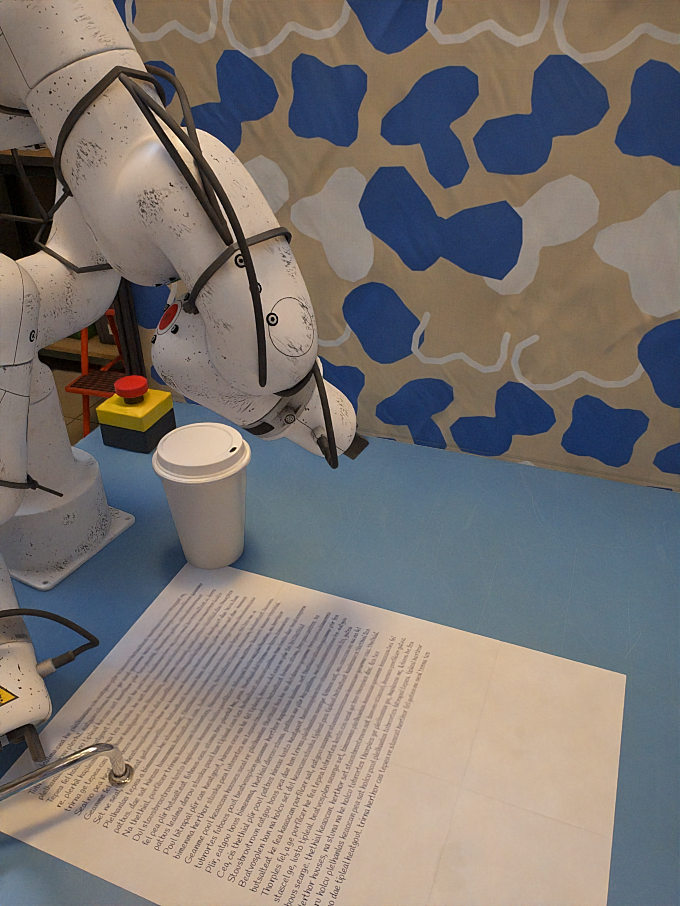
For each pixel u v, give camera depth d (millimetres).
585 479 842
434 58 680
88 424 2380
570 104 660
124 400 897
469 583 696
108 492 830
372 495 820
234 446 667
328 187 780
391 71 699
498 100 679
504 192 720
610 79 639
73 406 2679
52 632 647
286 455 892
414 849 479
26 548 691
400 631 644
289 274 452
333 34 700
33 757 496
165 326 483
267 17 713
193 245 418
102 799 511
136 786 520
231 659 619
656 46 615
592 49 632
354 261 814
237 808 505
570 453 842
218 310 430
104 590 693
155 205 416
